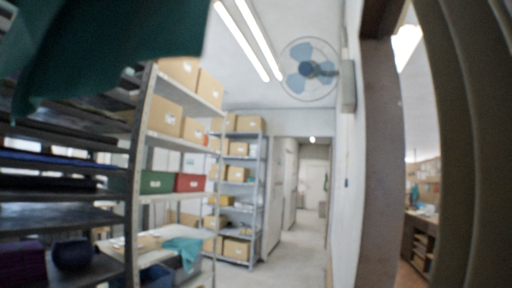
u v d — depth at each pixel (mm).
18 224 418
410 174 5808
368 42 683
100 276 683
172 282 1290
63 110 558
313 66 1061
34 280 462
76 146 657
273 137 3259
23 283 418
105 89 117
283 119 3247
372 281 569
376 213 604
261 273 2623
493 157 136
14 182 501
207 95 1578
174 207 3656
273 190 3442
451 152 207
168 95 1328
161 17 81
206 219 3009
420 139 4419
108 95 743
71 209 768
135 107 906
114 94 772
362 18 597
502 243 118
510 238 114
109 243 1063
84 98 761
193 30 79
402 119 615
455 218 192
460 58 163
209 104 1546
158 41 79
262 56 1743
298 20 1308
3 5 283
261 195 3184
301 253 3490
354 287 590
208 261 2867
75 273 635
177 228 1687
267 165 3222
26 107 176
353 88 912
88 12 136
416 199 4676
